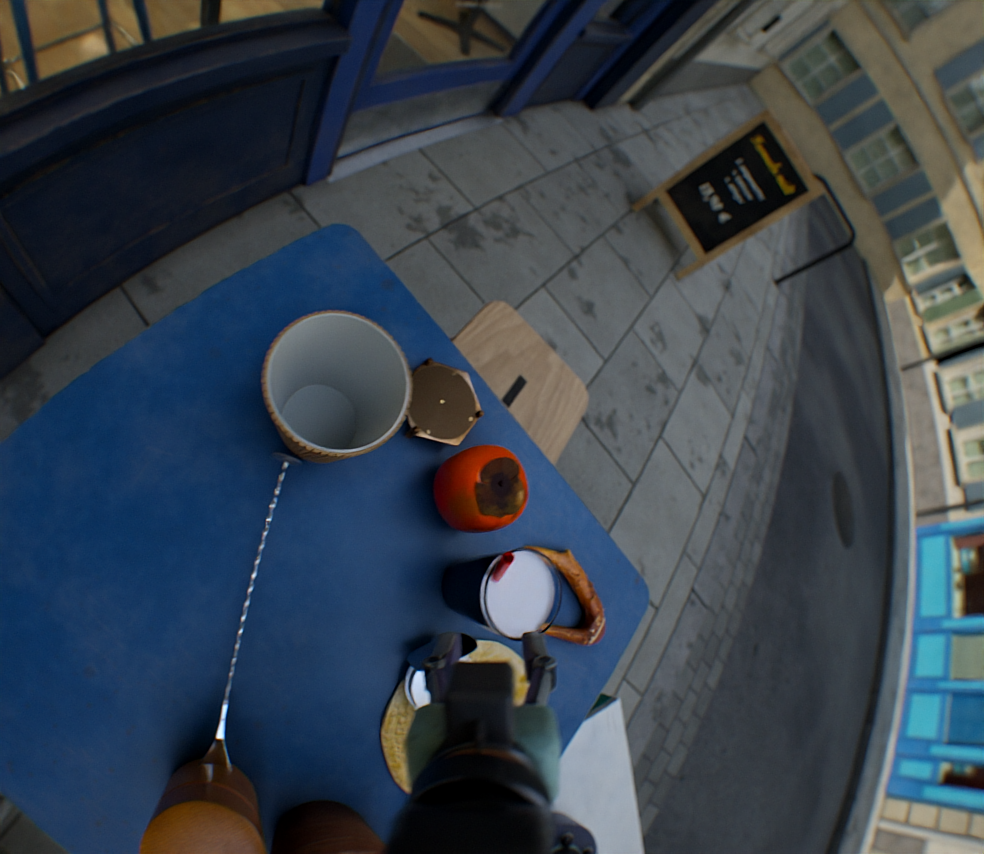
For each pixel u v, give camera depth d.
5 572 0.202
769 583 1.986
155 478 0.285
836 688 2.277
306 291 0.390
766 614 1.914
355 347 0.320
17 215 0.473
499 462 0.354
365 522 0.366
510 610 0.311
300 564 0.329
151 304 0.916
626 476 1.593
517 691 0.390
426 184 1.478
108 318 0.848
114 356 0.285
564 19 1.316
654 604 1.511
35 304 0.655
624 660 1.376
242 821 0.169
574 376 0.953
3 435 0.654
